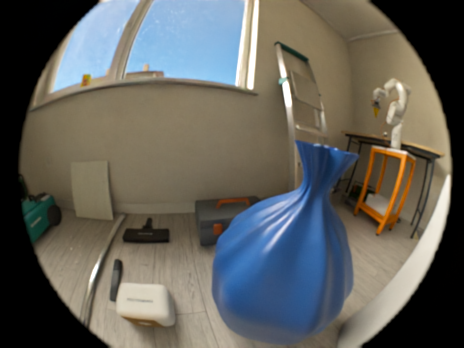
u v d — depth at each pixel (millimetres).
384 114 928
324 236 159
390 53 472
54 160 389
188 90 698
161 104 666
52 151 365
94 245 382
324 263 136
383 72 728
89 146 534
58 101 298
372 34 531
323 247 150
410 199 637
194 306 300
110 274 294
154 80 560
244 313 139
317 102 806
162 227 700
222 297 180
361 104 1228
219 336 199
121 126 604
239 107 841
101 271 281
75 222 437
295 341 98
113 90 512
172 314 216
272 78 856
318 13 722
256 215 260
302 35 808
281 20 697
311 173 197
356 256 478
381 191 1055
